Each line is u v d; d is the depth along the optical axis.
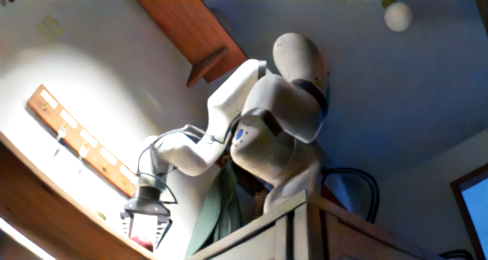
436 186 2.923
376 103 2.870
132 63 1.484
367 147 3.118
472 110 2.909
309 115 0.698
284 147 0.615
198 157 0.866
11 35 0.959
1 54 0.894
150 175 0.803
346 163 3.221
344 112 2.919
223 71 1.930
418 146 3.118
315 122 0.704
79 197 0.922
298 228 0.276
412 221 2.801
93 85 1.216
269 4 2.467
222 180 1.501
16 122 0.849
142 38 1.637
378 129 3.010
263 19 2.524
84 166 1.003
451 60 2.655
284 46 0.845
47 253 0.701
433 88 2.791
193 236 1.188
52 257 0.709
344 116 2.940
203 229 1.205
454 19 2.479
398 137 3.058
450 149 3.125
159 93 1.552
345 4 2.453
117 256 0.654
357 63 2.685
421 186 3.027
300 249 0.257
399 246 0.338
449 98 2.841
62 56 1.138
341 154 3.162
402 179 3.225
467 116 2.943
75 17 1.285
